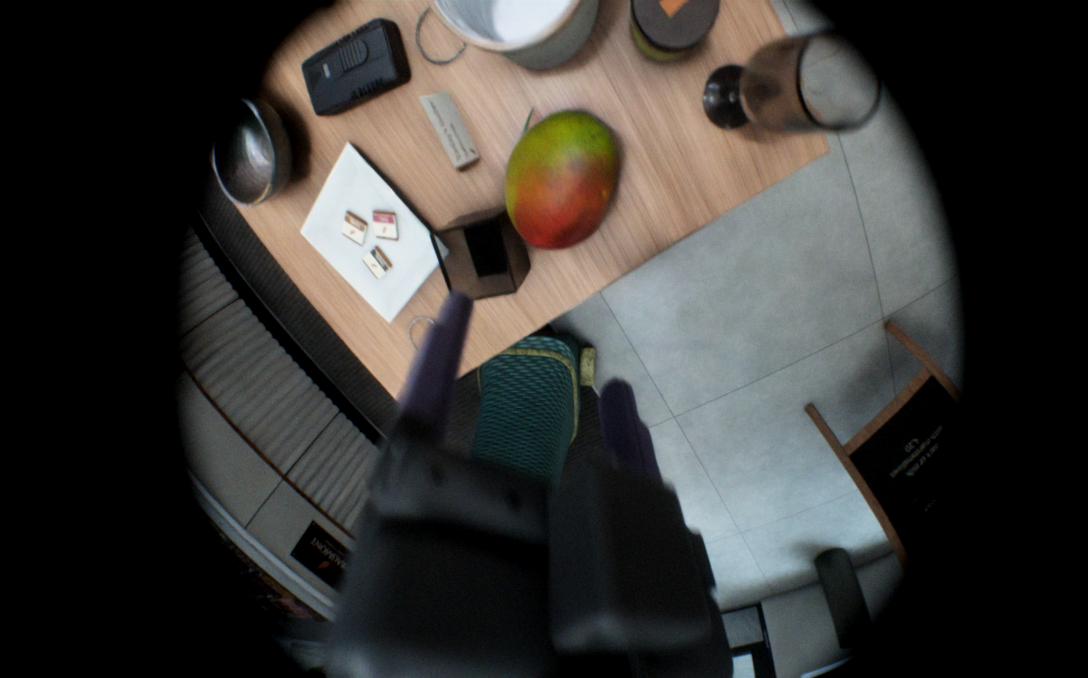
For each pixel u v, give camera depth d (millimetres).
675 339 1361
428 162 403
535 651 67
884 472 1072
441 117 354
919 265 1089
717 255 1190
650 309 1315
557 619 70
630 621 61
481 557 74
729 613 2281
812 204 1066
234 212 1322
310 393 1544
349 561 88
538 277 455
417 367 112
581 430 1644
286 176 383
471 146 385
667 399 1500
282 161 363
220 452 1122
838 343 1278
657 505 86
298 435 1422
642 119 356
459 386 1610
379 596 57
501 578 73
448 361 122
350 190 425
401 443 80
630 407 178
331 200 426
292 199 442
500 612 68
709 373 1414
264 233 472
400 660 53
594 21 318
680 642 71
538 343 1141
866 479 1122
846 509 1703
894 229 1052
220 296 1329
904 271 1110
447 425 1740
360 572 61
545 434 1048
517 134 378
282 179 377
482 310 489
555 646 68
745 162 362
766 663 1910
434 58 348
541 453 1005
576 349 1290
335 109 358
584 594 67
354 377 1671
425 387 109
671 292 1273
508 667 62
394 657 53
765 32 300
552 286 459
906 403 1070
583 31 297
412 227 436
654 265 1234
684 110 347
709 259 1200
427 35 338
